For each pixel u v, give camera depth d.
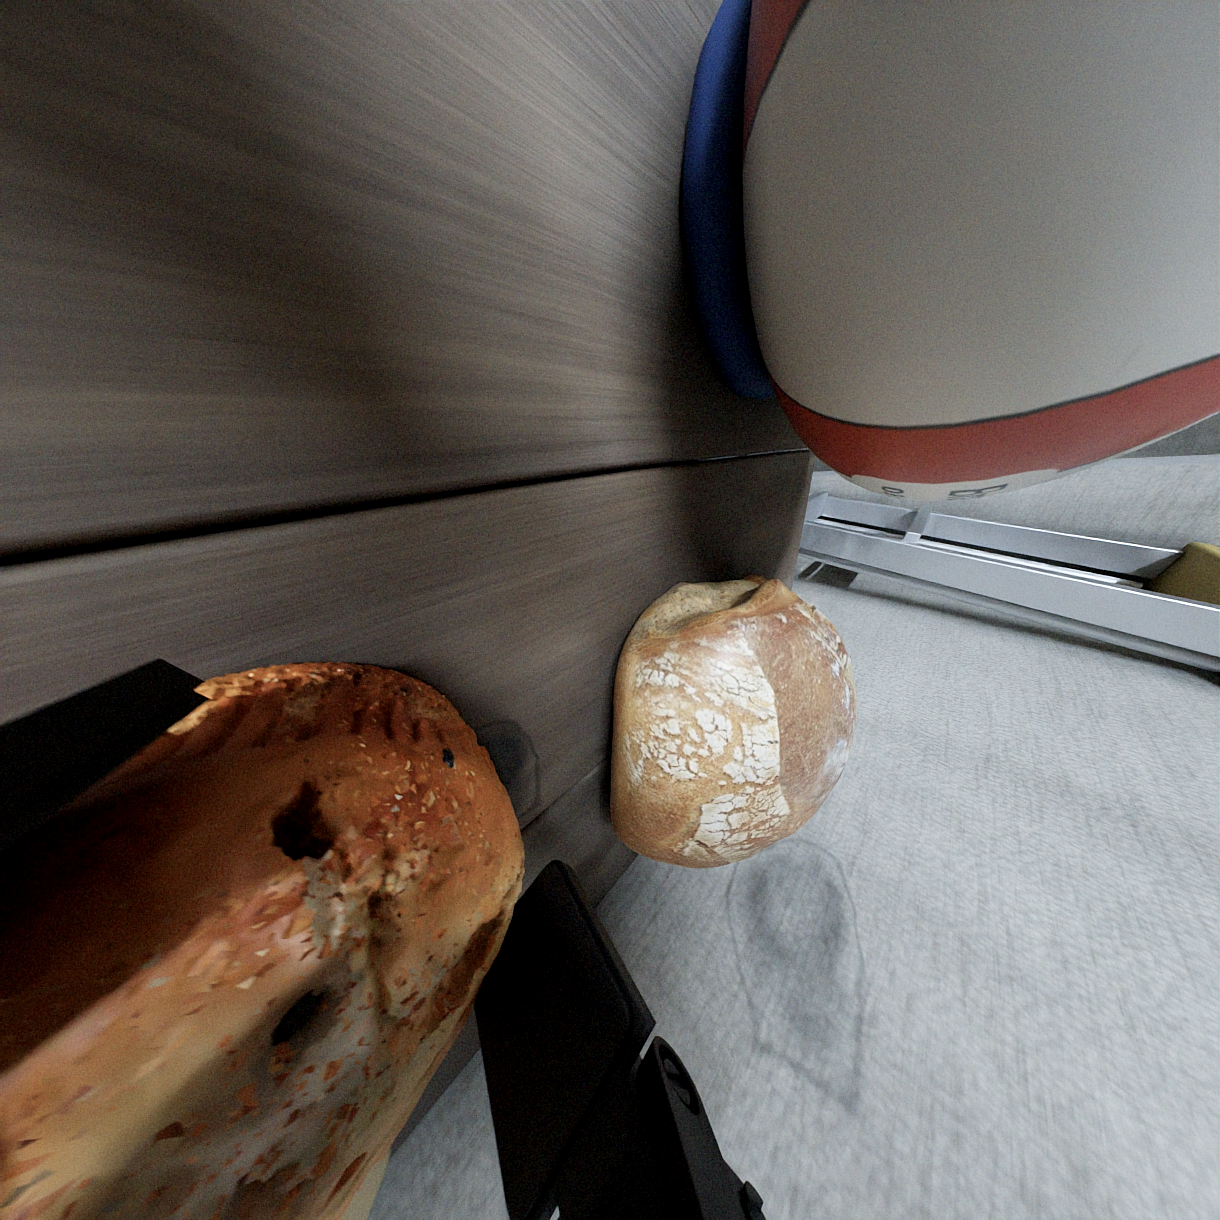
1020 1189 0.120
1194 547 0.452
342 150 0.051
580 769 0.156
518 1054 0.054
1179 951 0.170
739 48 0.079
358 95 0.050
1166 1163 0.120
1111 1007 0.156
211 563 0.055
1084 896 0.196
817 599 0.636
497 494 0.089
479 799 0.056
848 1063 0.152
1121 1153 0.123
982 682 0.378
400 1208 0.130
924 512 0.611
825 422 0.089
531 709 0.121
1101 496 0.519
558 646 0.122
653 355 0.112
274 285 0.050
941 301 0.051
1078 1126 0.130
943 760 0.294
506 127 0.065
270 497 0.057
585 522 0.113
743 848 0.126
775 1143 0.136
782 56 0.051
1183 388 0.051
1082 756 0.279
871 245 0.052
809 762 0.118
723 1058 0.158
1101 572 0.549
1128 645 0.372
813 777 0.120
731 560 0.209
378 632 0.077
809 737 0.116
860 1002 0.170
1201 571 0.422
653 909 0.219
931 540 0.714
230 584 0.057
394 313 0.062
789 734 0.113
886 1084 0.146
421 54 0.054
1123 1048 0.145
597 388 0.100
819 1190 0.125
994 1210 0.117
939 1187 0.123
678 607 0.138
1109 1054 0.144
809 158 0.053
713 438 0.154
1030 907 0.195
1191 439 0.835
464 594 0.090
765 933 0.201
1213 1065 0.138
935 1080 0.145
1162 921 0.181
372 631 0.076
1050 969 0.171
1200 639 0.322
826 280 0.062
